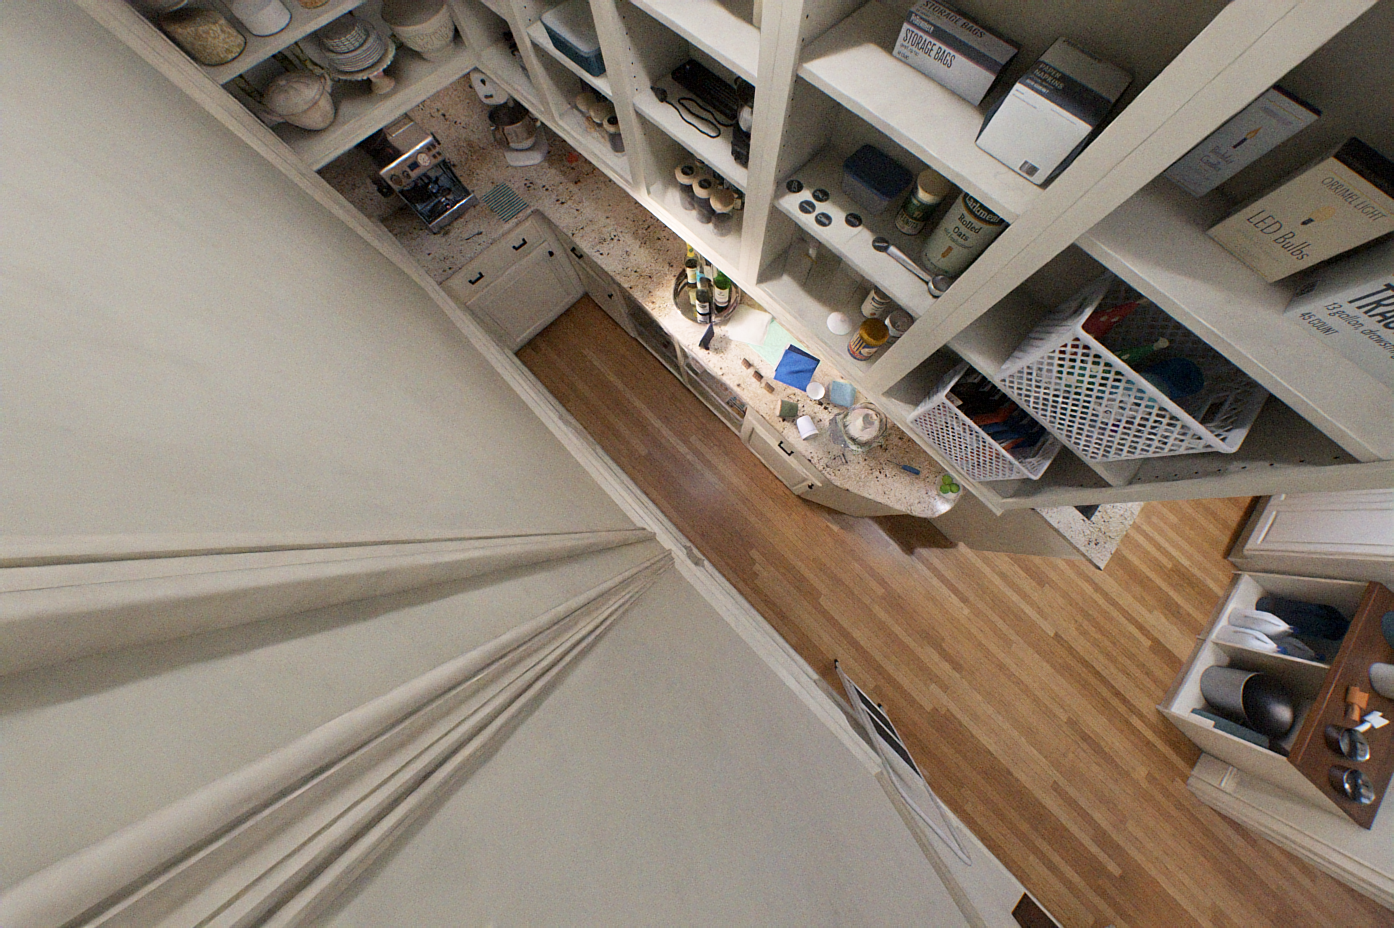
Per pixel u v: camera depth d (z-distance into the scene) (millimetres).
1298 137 449
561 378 2671
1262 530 2297
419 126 1573
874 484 1590
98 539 145
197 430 229
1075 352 739
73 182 303
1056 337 641
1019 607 2340
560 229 1887
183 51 1109
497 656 265
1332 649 2033
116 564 142
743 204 1277
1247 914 1959
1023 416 960
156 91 665
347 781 151
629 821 271
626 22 869
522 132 1834
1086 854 2027
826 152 938
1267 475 526
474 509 459
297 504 251
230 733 142
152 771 120
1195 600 2355
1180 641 2296
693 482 2508
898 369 993
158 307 278
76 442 171
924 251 846
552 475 919
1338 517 2035
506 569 413
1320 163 400
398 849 156
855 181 917
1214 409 708
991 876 1454
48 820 99
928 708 2202
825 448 1624
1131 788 2104
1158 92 359
